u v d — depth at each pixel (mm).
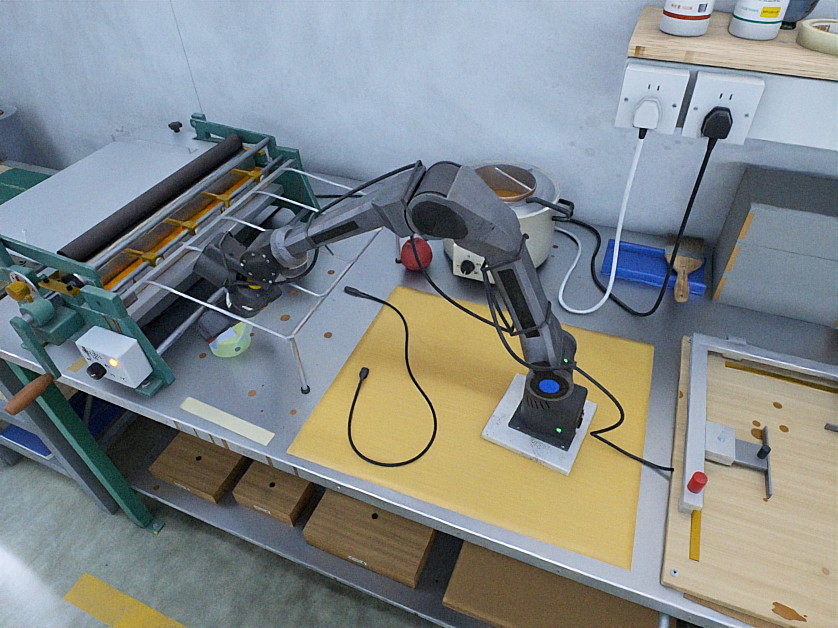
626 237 1204
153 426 1850
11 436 1567
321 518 1329
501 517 724
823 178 1003
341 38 1200
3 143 1674
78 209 1007
